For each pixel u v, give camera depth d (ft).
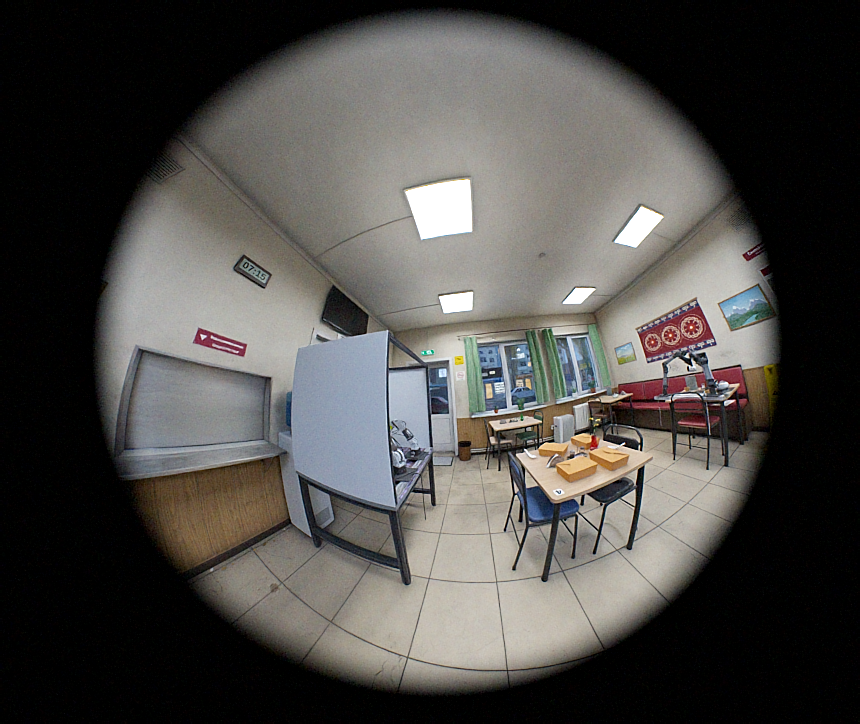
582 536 1.284
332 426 2.280
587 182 1.782
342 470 2.005
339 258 4.838
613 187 1.512
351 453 2.083
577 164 1.459
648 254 2.895
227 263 1.472
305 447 2.240
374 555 1.430
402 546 1.462
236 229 1.413
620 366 7.016
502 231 4.270
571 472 1.629
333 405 2.395
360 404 2.311
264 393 2.836
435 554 1.885
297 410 2.524
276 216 2.305
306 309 4.412
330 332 5.706
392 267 5.894
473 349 10.642
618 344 7.146
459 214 3.663
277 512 1.658
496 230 4.259
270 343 2.987
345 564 1.256
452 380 10.498
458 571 1.377
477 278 6.895
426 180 2.643
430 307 9.325
